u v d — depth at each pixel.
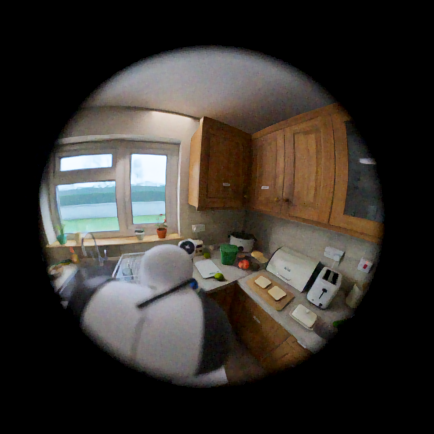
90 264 0.668
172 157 1.069
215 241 1.385
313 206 0.545
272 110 0.705
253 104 0.683
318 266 0.648
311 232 0.767
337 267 0.541
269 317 0.520
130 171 0.937
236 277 0.803
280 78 0.364
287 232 0.986
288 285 0.666
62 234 0.602
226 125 0.774
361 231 0.296
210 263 0.958
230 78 0.449
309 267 0.622
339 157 0.357
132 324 0.064
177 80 0.462
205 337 0.075
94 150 0.689
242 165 0.965
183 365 0.053
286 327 0.372
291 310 0.446
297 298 0.533
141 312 0.077
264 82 0.433
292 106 0.581
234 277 0.803
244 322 0.733
